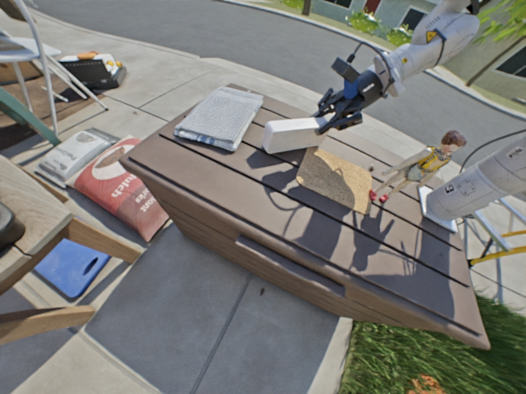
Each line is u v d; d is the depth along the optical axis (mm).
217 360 570
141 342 555
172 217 597
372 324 656
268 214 314
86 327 539
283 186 356
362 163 448
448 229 373
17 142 919
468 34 230
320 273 298
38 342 486
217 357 576
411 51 269
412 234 346
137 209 730
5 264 263
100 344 522
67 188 817
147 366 520
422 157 262
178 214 494
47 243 338
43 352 476
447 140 226
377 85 306
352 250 302
